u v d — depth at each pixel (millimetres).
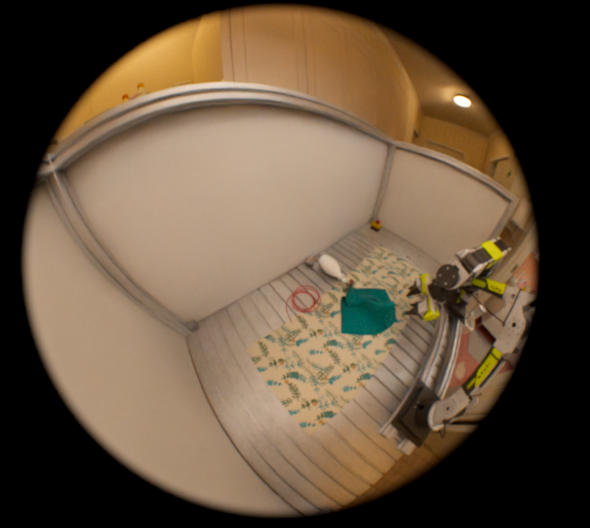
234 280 508
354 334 440
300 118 277
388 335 411
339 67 275
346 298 533
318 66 259
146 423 73
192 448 95
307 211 528
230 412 272
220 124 202
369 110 559
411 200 682
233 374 365
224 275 465
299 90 336
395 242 828
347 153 455
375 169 649
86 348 64
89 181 91
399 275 615
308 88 341
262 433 222
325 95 393
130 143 117
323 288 607
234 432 218
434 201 539
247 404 293
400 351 354
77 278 92
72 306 67
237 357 410
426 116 958
